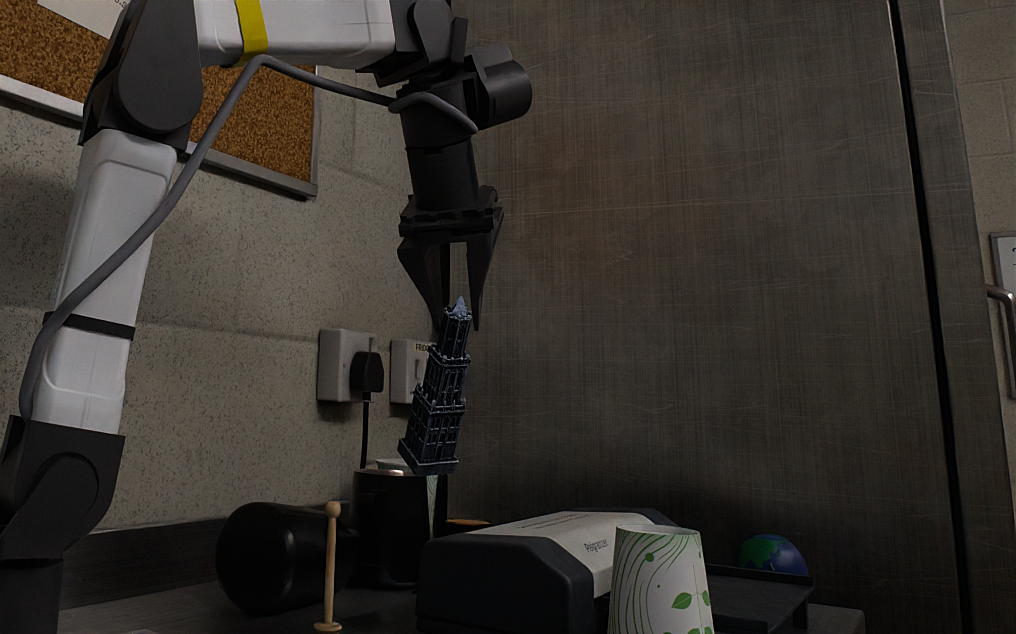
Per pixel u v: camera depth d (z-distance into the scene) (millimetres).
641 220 1235
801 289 1101
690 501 1113
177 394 933
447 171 781
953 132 1047
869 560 991
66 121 860
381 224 1299
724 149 1195
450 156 779
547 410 1245
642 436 1165
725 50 1225
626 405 1186
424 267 780
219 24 693
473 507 1270
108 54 699
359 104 1290
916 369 1011
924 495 977
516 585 700
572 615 673
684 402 1146
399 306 1312
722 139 1199
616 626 584
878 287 1053
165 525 876
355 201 1251
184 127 656
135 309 622
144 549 851
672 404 1154
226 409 990
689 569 576
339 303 1190
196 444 947
